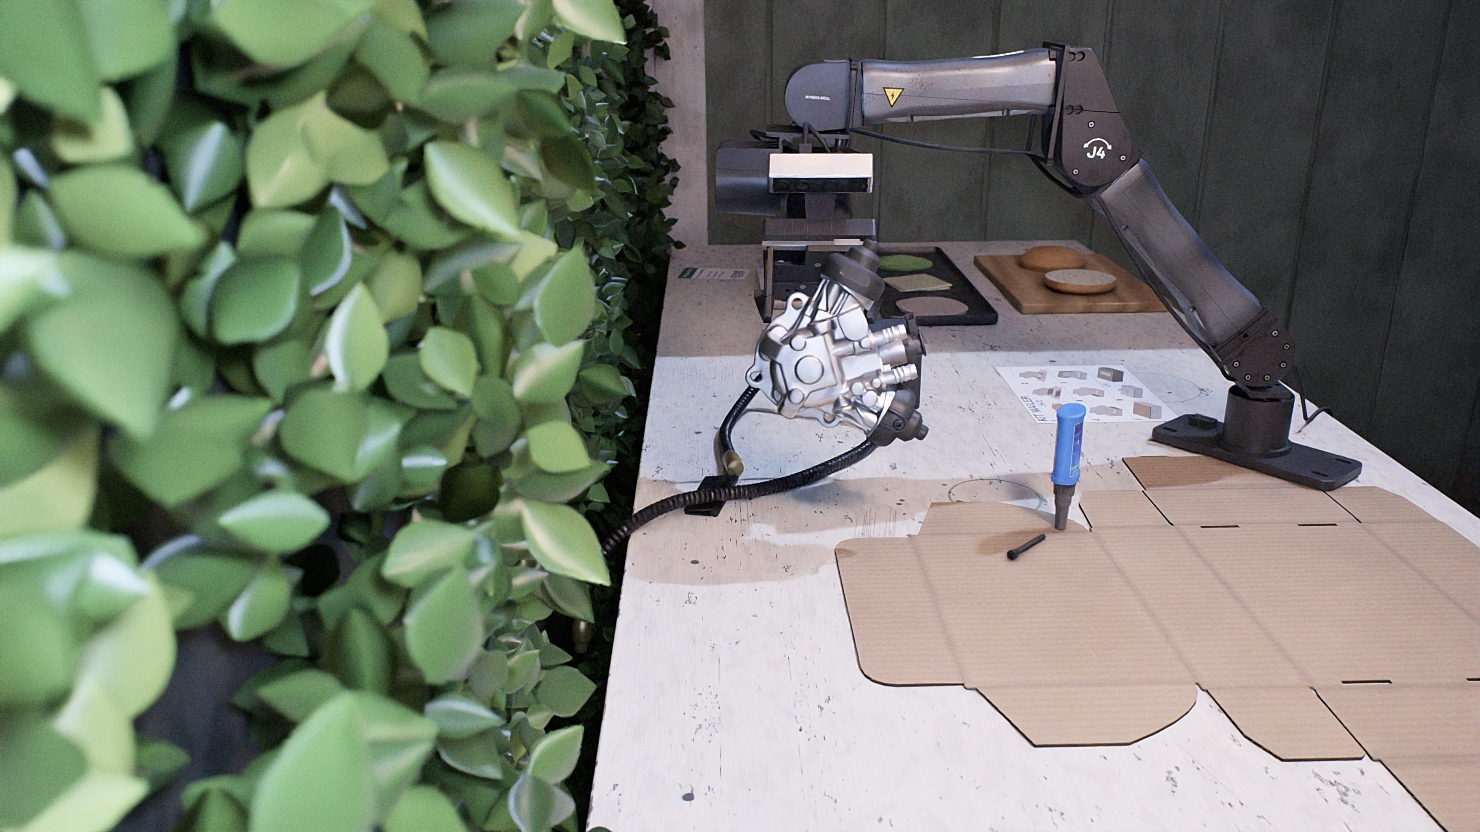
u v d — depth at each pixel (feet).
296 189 0.977
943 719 2.502
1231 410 3.782
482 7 1.166
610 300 4.458
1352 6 6.807
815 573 3.129
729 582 3.086
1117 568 3.119
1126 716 2.488
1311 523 3.364
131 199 0.564
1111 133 3.376
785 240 3.359
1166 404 4.351
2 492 0.659
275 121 0.977
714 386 4.600
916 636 2.802
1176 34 6.842
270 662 1.351
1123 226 3.554
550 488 1.382
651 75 6.804
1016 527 3.358
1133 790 2.275
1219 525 3.358
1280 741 2.401
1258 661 2.684
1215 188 7.163
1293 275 7.385
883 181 7.108
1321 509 3.451
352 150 1.012
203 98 1.075
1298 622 2.845
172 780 1.106
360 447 0.861
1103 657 2.707
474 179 1.059
